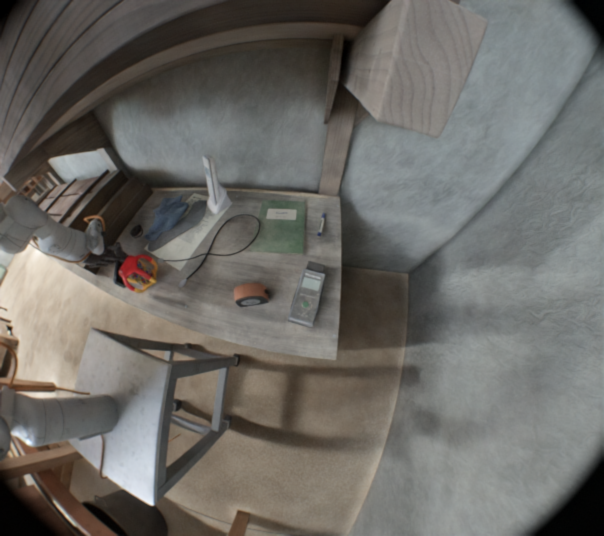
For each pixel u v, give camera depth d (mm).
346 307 973
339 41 120
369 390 705
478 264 484
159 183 694
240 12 55
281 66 299
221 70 307
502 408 180
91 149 397
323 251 463
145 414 211
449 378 426
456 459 196
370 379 738
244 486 402
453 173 437
